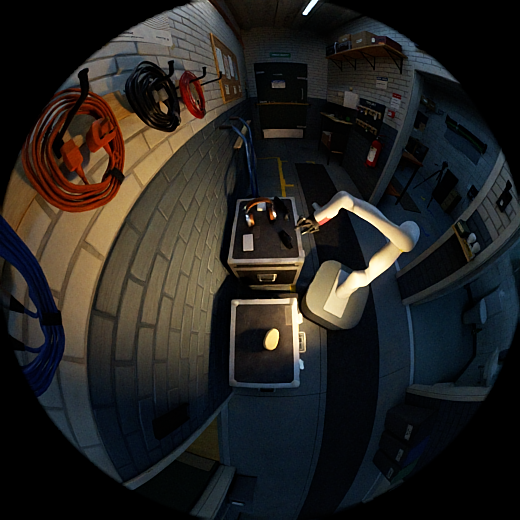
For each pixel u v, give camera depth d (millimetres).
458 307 848
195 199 637
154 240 384
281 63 1321
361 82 802
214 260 888
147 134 263
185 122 430
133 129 206
